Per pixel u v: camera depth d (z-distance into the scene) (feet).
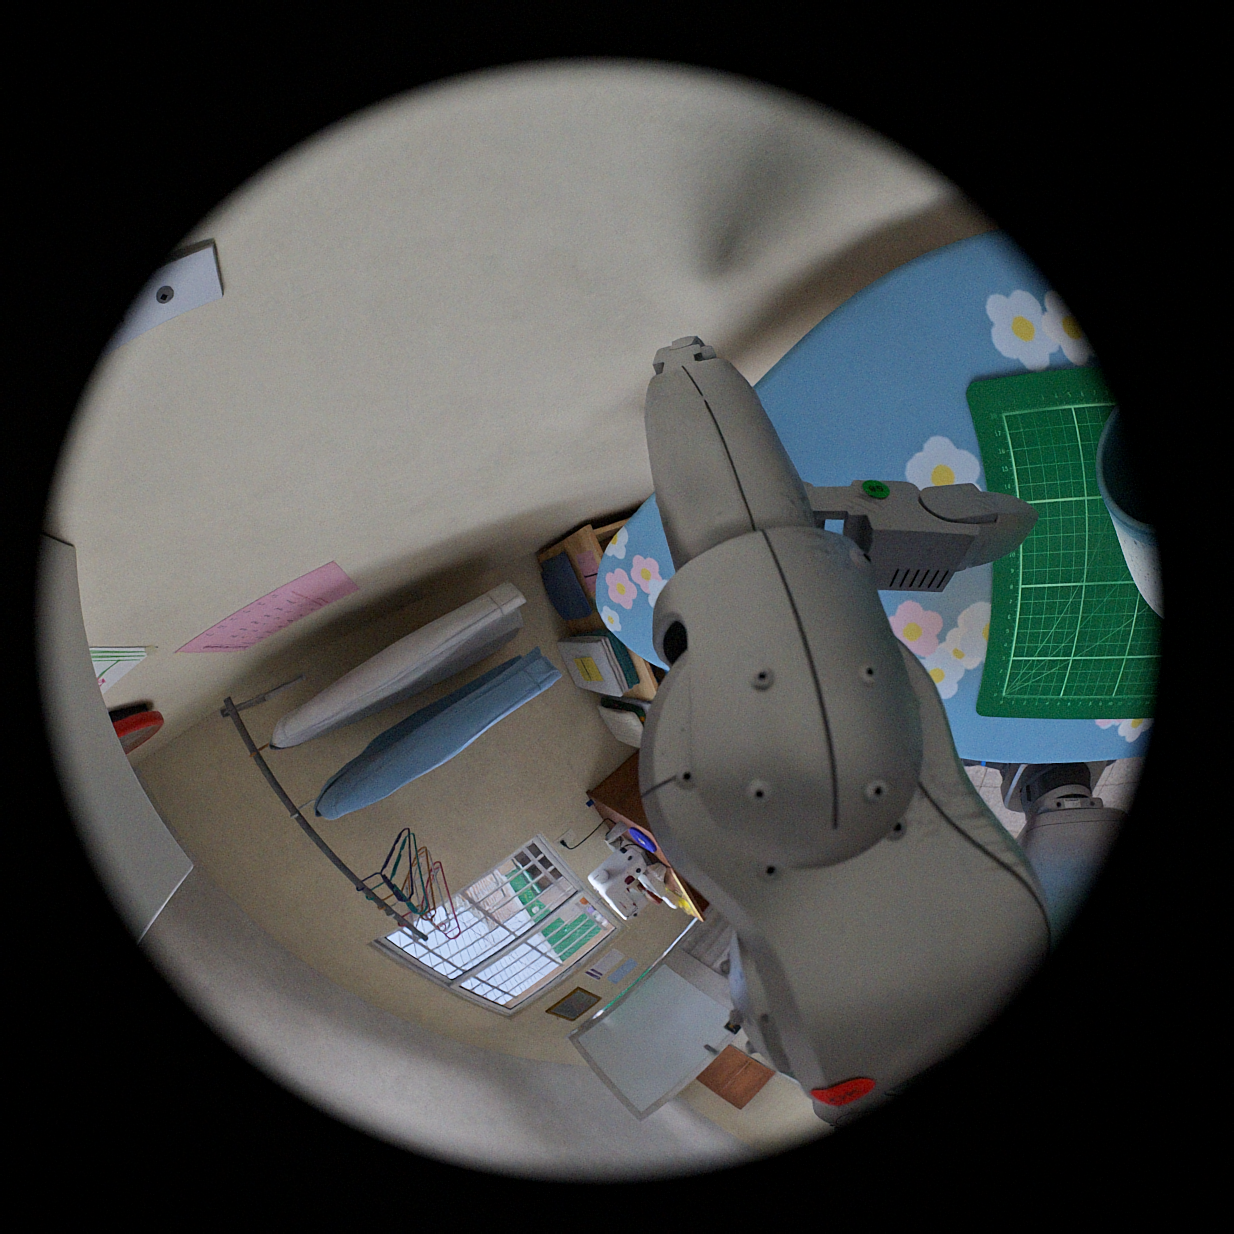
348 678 1.592
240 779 1.796
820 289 0.391
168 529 0.233
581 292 0.369
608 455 1.453
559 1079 2.199
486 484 1.159
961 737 0.412
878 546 0.195
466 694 3.042
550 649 4.380
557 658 4.431
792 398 0.480
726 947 4.711
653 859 3.725
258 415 0.250
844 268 0.294
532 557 4.337
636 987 4.389
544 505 1.957
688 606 0.181
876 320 0.262
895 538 0.180
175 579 0.335
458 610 2.098
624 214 0.207
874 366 0.321
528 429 0.862
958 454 0.278
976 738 0.376
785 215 0.185
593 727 4.670
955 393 0.227
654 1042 2.770
